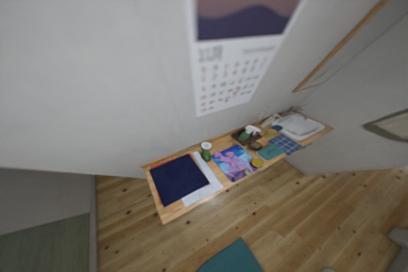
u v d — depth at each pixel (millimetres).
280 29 249
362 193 1174
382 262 848
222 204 1114
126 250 900
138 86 224
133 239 944
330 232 966
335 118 805
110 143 336
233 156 666
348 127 774
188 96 308
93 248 890
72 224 866
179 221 1024
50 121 209
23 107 175
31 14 114
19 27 117
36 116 193
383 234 955
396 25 473
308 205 1104
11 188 703
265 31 237
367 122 690
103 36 147
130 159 481
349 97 694
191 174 590
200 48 210
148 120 321
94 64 167
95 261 853
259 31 232
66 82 171
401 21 461
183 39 189
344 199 1137
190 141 602
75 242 819
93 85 190
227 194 1176
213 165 629
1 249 557
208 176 585
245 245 905
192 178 576
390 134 643
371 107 646
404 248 889
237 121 652
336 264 842
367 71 591
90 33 141
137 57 183
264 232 969
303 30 284
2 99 157
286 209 1082
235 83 342
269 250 895
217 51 229
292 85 549
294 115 903
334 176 1299
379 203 1112
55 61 148
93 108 223
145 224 1011
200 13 167
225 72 287
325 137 925
